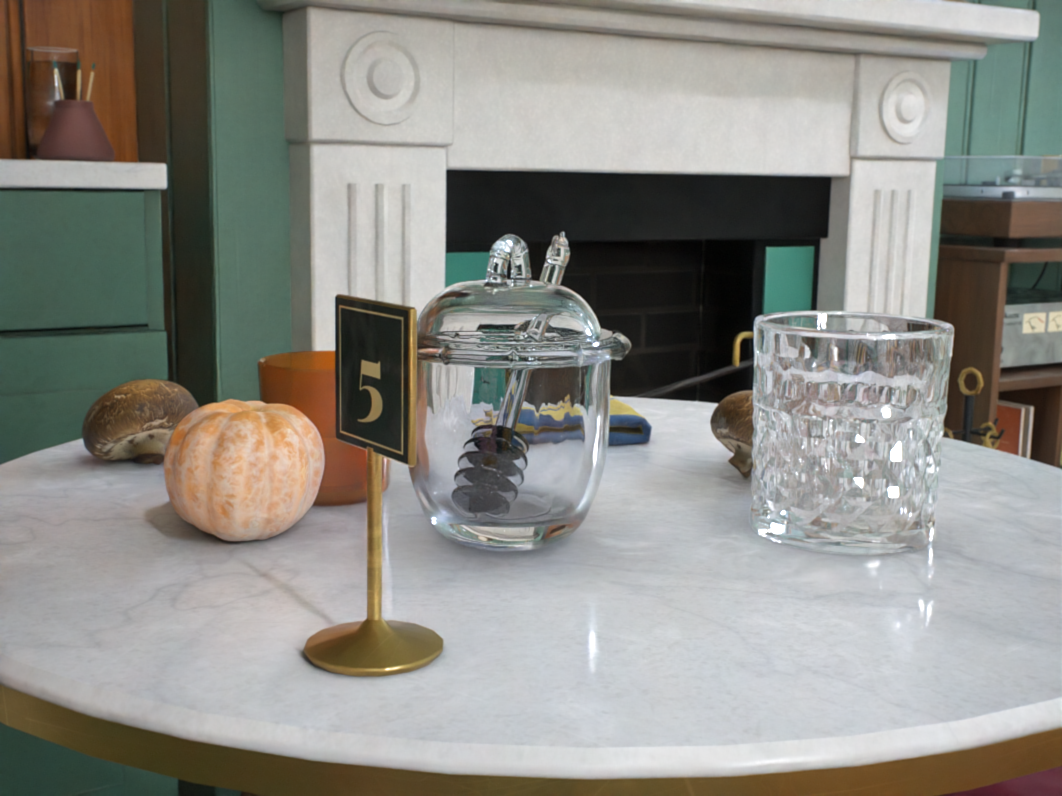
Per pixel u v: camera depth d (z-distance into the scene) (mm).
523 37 1752
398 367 408
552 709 395
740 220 2041
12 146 1844
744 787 371
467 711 393
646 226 1950
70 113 1570
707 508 637
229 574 520
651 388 2394
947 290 2371
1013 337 2404
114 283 1523
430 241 1720
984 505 653
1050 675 431
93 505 621
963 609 495
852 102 2070
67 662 426
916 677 427
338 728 379
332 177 1637
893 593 512
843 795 378
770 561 551
